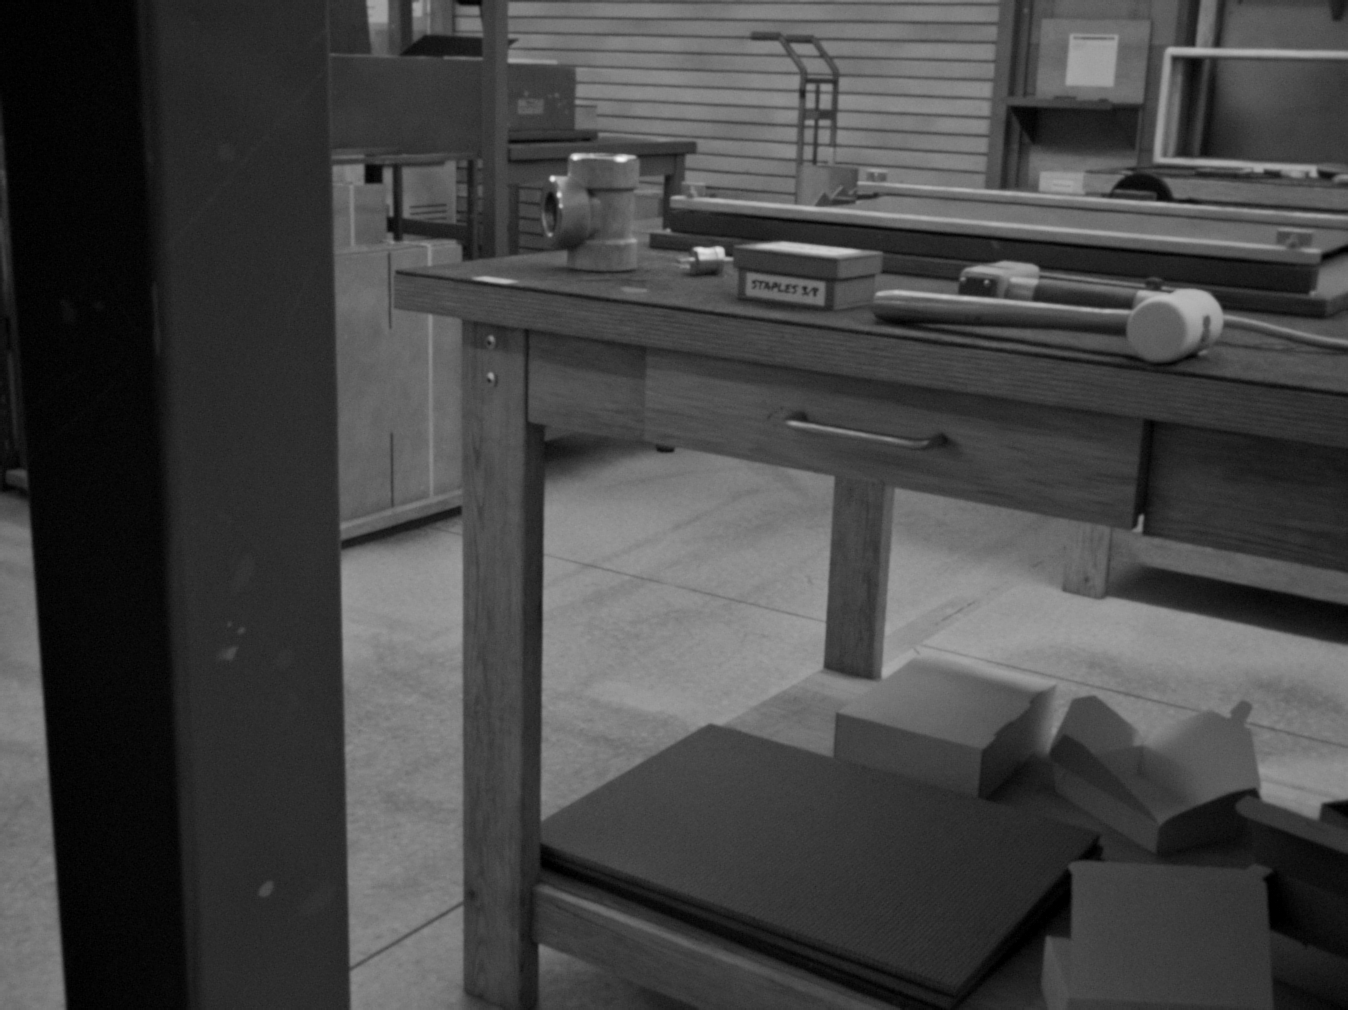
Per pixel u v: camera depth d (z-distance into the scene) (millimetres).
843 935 1716
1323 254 1964
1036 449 1383
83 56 256
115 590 278
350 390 3633
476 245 3850
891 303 1441
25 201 271
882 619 2545
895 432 1456
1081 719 2198
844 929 1728
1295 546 1295
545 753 2628
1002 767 2180
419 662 3007
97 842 296
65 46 257
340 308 3564
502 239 3933
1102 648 3202
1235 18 3715
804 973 1712
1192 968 1578
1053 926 1824
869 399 1464
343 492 3670
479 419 1751
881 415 1460
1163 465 1342
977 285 1485
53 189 266
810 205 5611
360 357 3641
